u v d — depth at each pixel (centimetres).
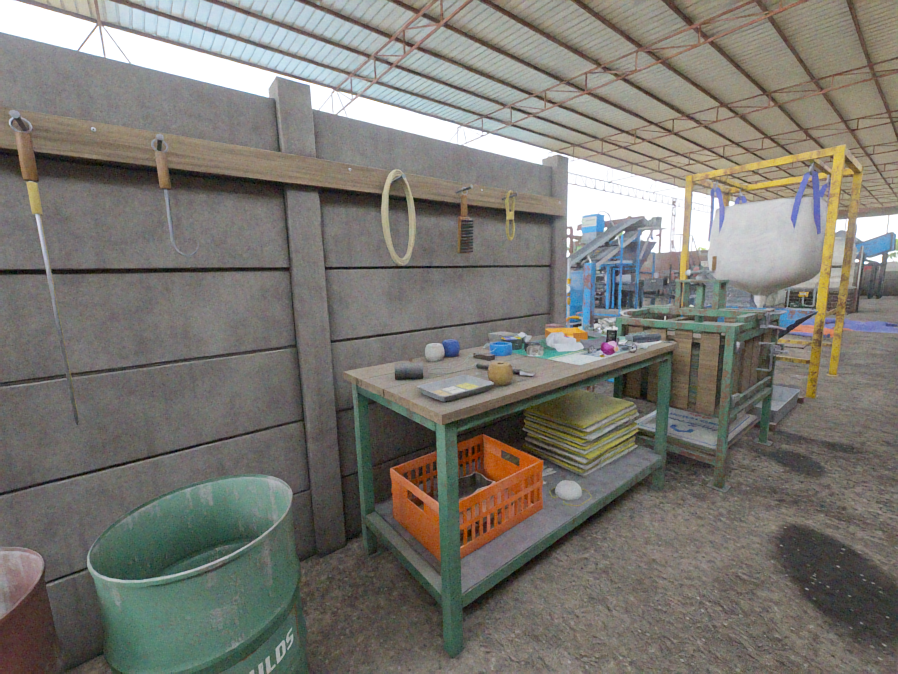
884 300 1235.5
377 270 169.6
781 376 414.0
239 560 80.0
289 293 148.2
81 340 113.2
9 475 106.5
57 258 107.5
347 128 154.9
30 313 106.3
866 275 1439.3
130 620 73.8
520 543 139.9
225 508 110.9
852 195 386.5
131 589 72.7
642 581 146.4
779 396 337.6
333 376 161.8
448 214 189.9
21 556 81.9
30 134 98.6
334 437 161.1
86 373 115.0
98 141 106.5
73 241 109.1
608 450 195.1
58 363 110.7
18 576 83.0
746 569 150.9
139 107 115.1
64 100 105.4
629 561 156.7
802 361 346.4
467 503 131.2
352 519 174.6
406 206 174.9
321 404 156.2
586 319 385.4
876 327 680.4
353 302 164.2
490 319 216.0
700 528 175.4
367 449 157.4
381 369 155.5
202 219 127.4
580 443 184.2
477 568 128.6
